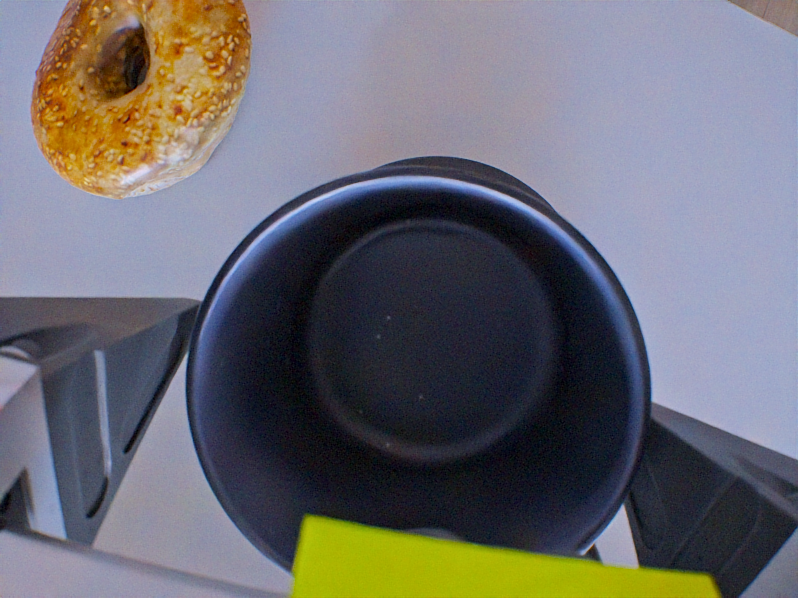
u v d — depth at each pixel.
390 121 0.208
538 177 0.205
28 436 0.056
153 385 0.100
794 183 0.194
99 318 0.087
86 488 0.076
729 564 0.073
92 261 0.229
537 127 0.203
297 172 0.215
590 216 0.205
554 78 0.200
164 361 0.104
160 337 0.096
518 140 0.204
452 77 0.204
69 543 0.056
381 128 0.209
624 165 0.201
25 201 0.229
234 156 0.216
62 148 0.192
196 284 0.225
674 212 0.201
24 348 0.064
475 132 0.206
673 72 0.194
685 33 0.192
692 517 0.085
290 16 0.207
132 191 0.212
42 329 0.074
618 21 0.194
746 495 0.075
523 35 0.199
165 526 0.242
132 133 0.185
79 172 0.194
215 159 0.217
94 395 0.074
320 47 0.207
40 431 0.059
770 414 0.207
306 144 0.213
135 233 0.225
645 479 0.103
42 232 0.230
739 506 0.076
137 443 0.094
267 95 0.212
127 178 0.193
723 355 0.206
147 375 0.093
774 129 0.193
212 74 0.183
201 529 0.240
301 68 0.209
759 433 0.208
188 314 0.111
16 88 0.223
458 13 0.200
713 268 0.202
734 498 0.077
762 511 0.070
